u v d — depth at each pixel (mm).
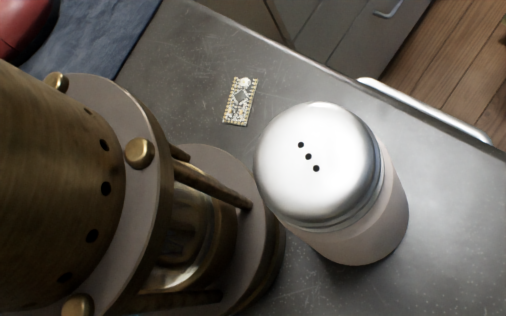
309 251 213
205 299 165
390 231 156
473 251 186
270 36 586
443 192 197
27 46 327
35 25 321
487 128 879
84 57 312
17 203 79
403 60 988
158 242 107
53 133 89
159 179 107
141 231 104
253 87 251
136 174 110
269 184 113
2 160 75
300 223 114
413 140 209
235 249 185
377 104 221
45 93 95
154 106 277
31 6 315
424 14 1001
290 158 113
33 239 84
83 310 100
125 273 102
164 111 273
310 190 108
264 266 195
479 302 180
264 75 252
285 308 209
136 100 118
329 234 128
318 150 111
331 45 657
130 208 107
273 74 250
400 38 918
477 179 193
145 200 106
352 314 197
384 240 159
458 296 183
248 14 561
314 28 583
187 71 275
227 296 180
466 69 928
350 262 184
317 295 205
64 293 105
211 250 167
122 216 107
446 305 184
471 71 923
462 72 930
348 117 111
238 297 178
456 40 954
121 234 106
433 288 188
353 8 648
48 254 90
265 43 258
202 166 203
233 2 555
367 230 128
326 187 107
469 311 180
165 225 109
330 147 110
